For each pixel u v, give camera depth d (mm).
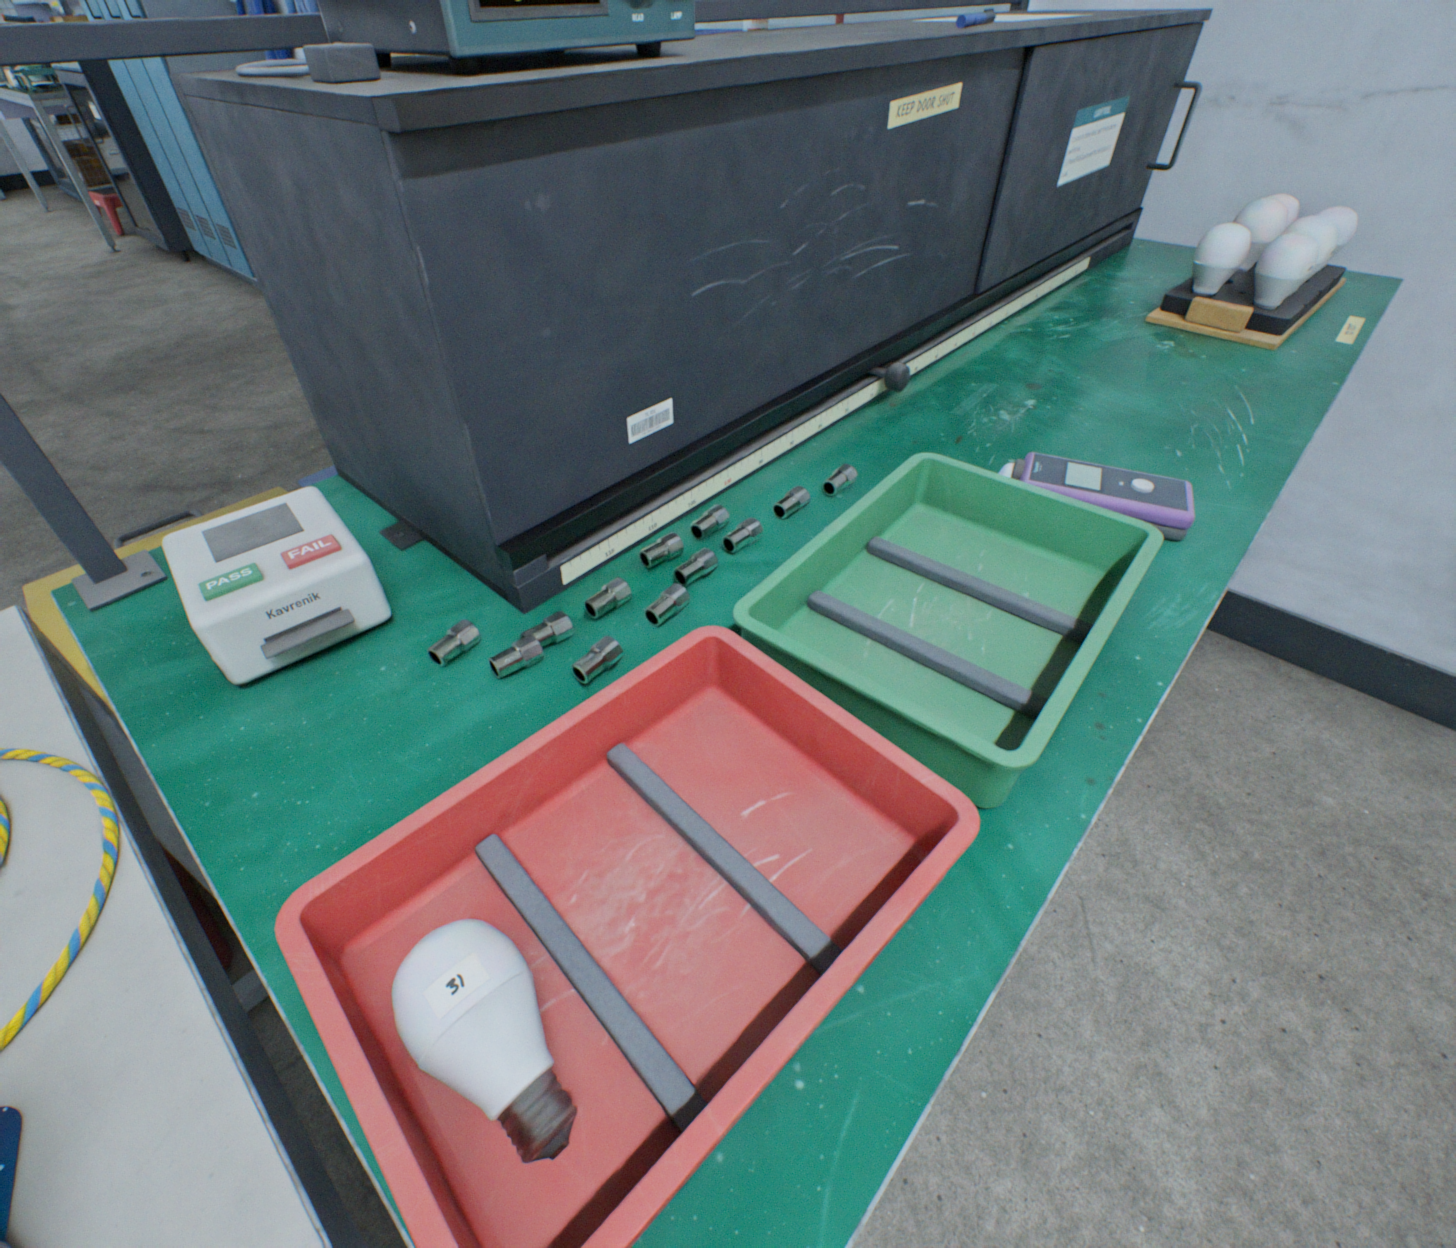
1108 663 493
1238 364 871
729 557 596
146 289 3745
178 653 523
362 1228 849
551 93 384
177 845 726
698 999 331
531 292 444
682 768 430
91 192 4636
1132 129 1051
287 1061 985
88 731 492
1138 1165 877
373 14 437
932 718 390
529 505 520
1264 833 1214
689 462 614
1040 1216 843
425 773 436
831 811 405
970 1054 973
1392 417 1214
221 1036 327
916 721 392
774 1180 283
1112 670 488
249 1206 280
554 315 464
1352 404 1241
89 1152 295
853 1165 286
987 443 735
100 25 452
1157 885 1148
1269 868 1166
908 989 336
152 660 518
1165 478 622
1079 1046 977
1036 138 837
